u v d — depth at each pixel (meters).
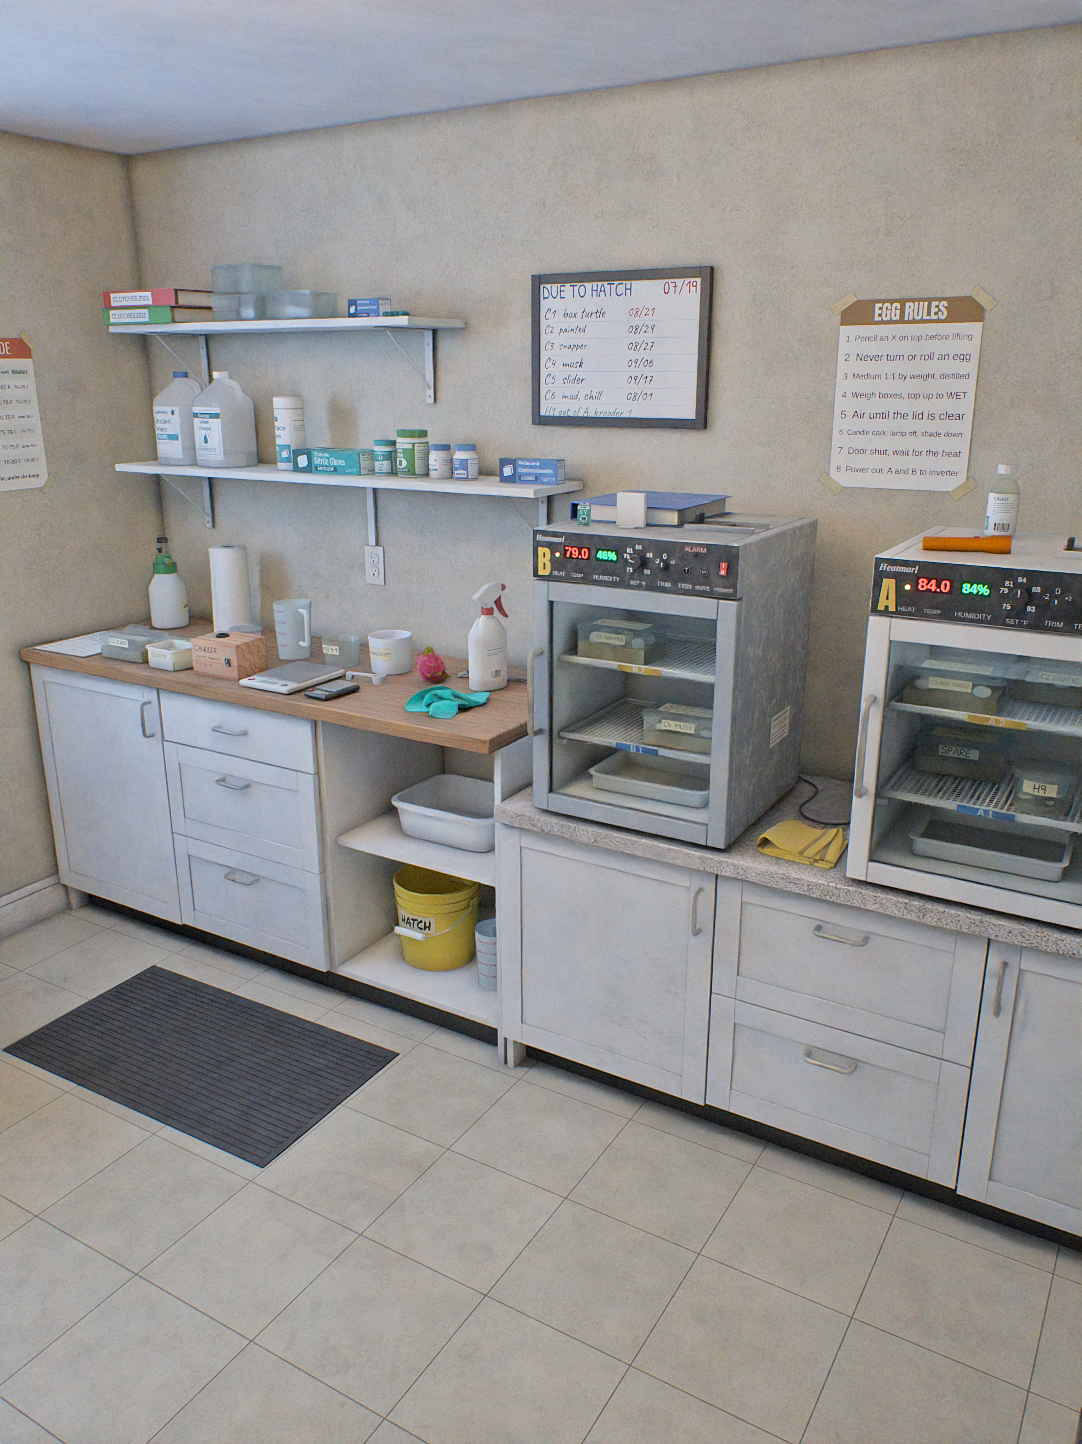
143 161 3.397
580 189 2.709
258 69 2.447
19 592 3.342
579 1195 2.380
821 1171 2.452
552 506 2.976
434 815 2.880
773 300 2.542
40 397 3.302
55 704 3.373
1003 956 2.067
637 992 2.527
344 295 3.144
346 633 3.467
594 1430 1.853
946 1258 2.211
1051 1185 2.138
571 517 2.450
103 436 3.507
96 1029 2.971
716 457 2.707
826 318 2.493
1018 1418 1.874
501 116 2.765
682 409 2.705
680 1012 2.480
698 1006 2.446
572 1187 2.404
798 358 2.547
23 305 3.212
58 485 3.398
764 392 2.607
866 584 2.600
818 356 2.523
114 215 3.420
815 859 2.262
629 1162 2.480
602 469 2.872
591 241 2.729
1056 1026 2.054
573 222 2.740
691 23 2.123
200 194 3.316
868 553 2.579
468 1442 1.832
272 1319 2.069
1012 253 2.274
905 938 2.158
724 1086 2.467
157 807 3.242
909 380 2.435
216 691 2.947
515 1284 2.149
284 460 3.185
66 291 3.321
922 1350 2.004
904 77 2.292
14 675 3.370
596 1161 2.483
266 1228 2.289
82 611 3.540
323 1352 2.000
